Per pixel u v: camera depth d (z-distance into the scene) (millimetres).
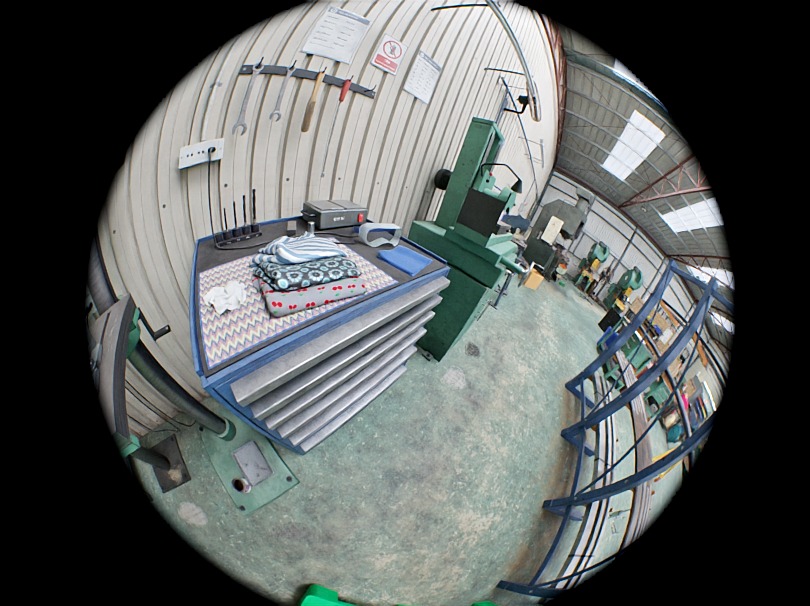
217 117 160
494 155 943
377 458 801
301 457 677
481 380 1393
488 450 950
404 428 974
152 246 203
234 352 207
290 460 641
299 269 330
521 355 1761
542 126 2058
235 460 459
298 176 564
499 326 2049
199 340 188
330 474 663
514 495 700
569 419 1223
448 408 1144
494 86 782
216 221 409
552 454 941
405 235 1388
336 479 652
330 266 377
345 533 433
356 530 462
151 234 182
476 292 1034
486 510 628
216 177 317
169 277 315
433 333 1355
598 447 680
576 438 984
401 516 572
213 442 465
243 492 350
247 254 391
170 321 364
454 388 1279
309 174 599
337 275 362
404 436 936
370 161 760
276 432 364
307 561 226
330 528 433
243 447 539
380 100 525
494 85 772
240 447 521
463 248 1003
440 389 1246
